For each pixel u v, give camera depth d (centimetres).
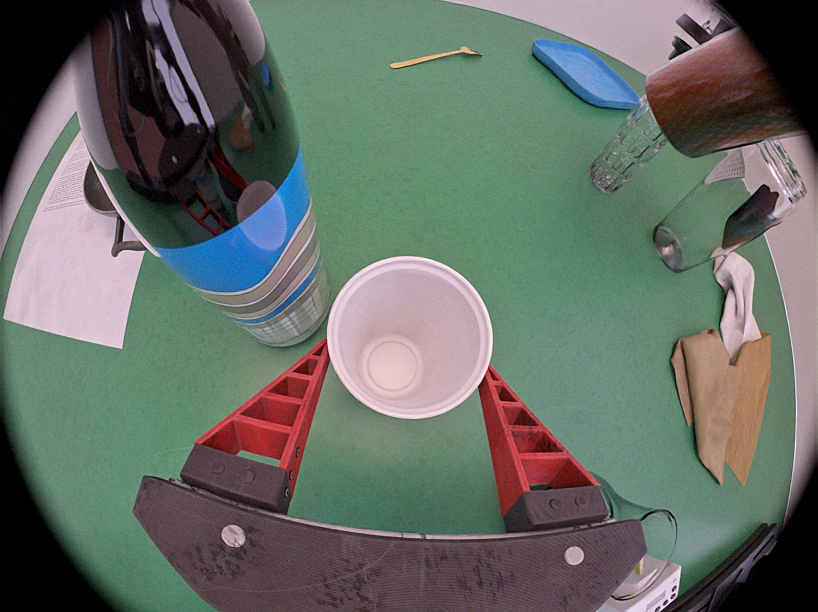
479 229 27.8
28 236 19.3
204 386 20.4
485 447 22.3
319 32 35.7
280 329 17.2
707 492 23.3
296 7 38.8
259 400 10.3
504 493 9.8
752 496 23.8
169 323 21.2
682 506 22.5
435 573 5.5
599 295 27.9
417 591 5.0
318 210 26.0
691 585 19.0
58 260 20.0
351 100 30.8
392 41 36.4
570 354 25.6
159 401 19.3
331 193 26.7
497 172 30.3
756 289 35.8
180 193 6.2
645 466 23.4
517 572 5.6
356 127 29.6
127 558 13.6
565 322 26.4
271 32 34.9
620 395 25.2
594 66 45.0
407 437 21.8
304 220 11.9
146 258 22.3
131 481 16.5
